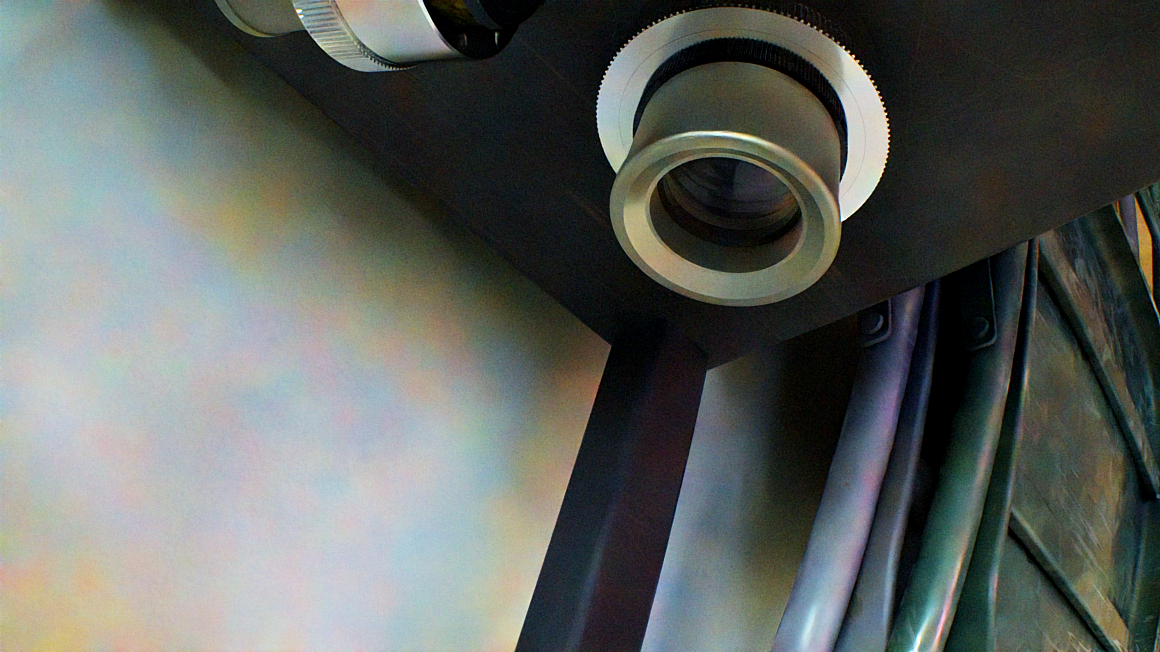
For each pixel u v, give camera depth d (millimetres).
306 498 216
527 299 304
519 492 269
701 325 246
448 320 275
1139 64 135
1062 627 363
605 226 224
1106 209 482
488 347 283
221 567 190
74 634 154
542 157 210
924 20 149
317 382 232
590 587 191
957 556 249
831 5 140
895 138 174
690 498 327
